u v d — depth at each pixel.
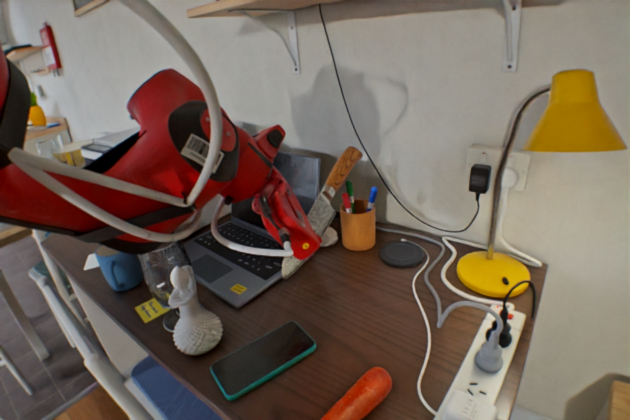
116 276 0.680
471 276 0.640
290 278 0.708
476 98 0.661
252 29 0.921
